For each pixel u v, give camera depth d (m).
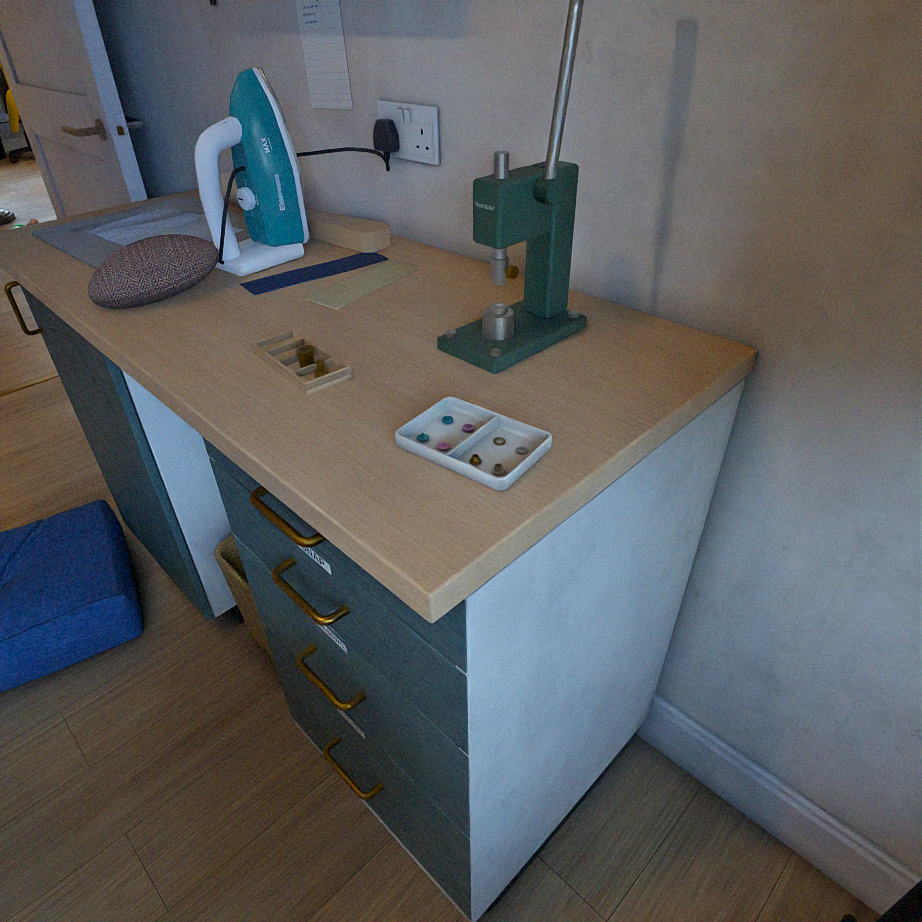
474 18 0.857
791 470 0.818
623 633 0.871
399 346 0.798
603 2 0.726
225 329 0.851
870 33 0.567
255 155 0.960
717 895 1.059
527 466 0.579
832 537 0.817
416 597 0.482
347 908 1.056
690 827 1.150
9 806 1.197
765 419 0.813
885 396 0.697
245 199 1.002
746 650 1.008
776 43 0.623
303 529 0.711
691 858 1.107
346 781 0.972
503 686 0.640
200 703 1.378
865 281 0.661
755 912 1.036
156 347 0.811
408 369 0.748
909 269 0.628
